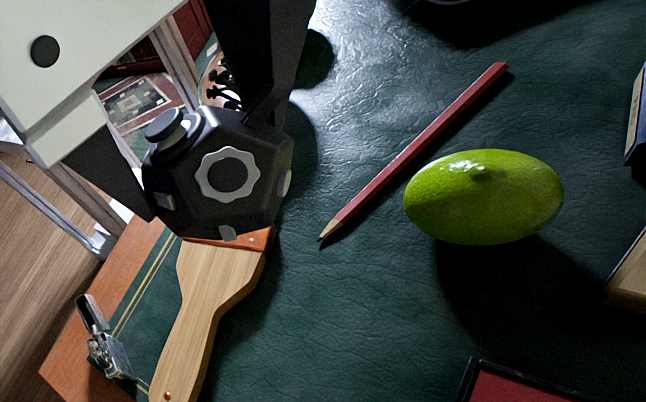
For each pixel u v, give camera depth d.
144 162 0.129
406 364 0.200
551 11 0.232
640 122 0.173
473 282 0.198
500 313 0.186
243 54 0.111
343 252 0.244
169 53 0.747
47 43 0.069
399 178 0.243
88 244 1.398
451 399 0.183
